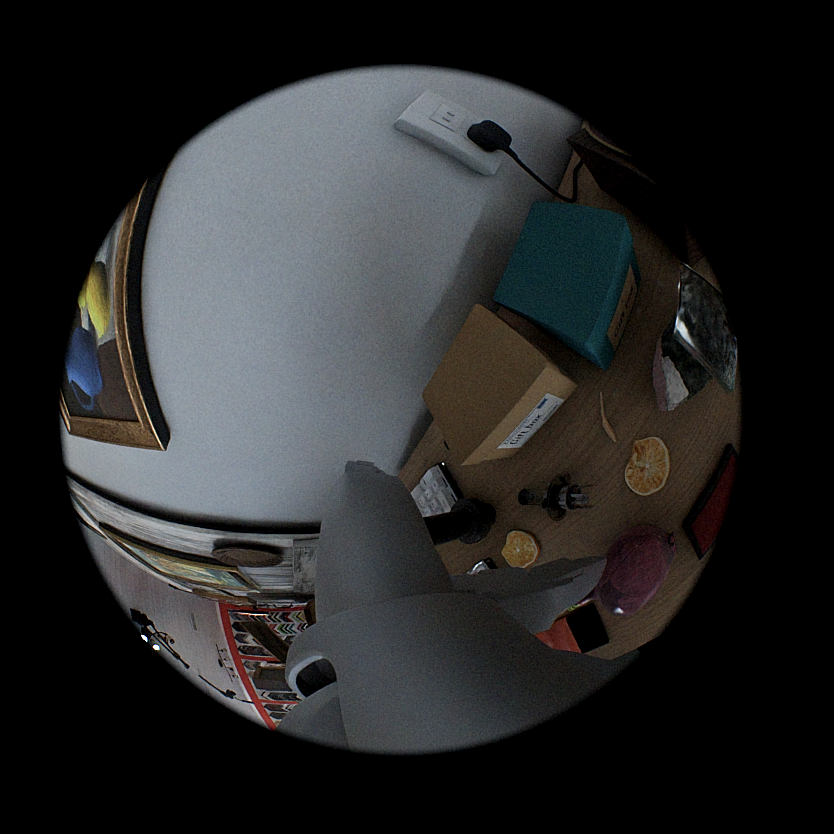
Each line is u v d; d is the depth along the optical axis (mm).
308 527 543
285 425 302
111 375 106
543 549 177
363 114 72
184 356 178
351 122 79
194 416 230
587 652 67
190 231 97
